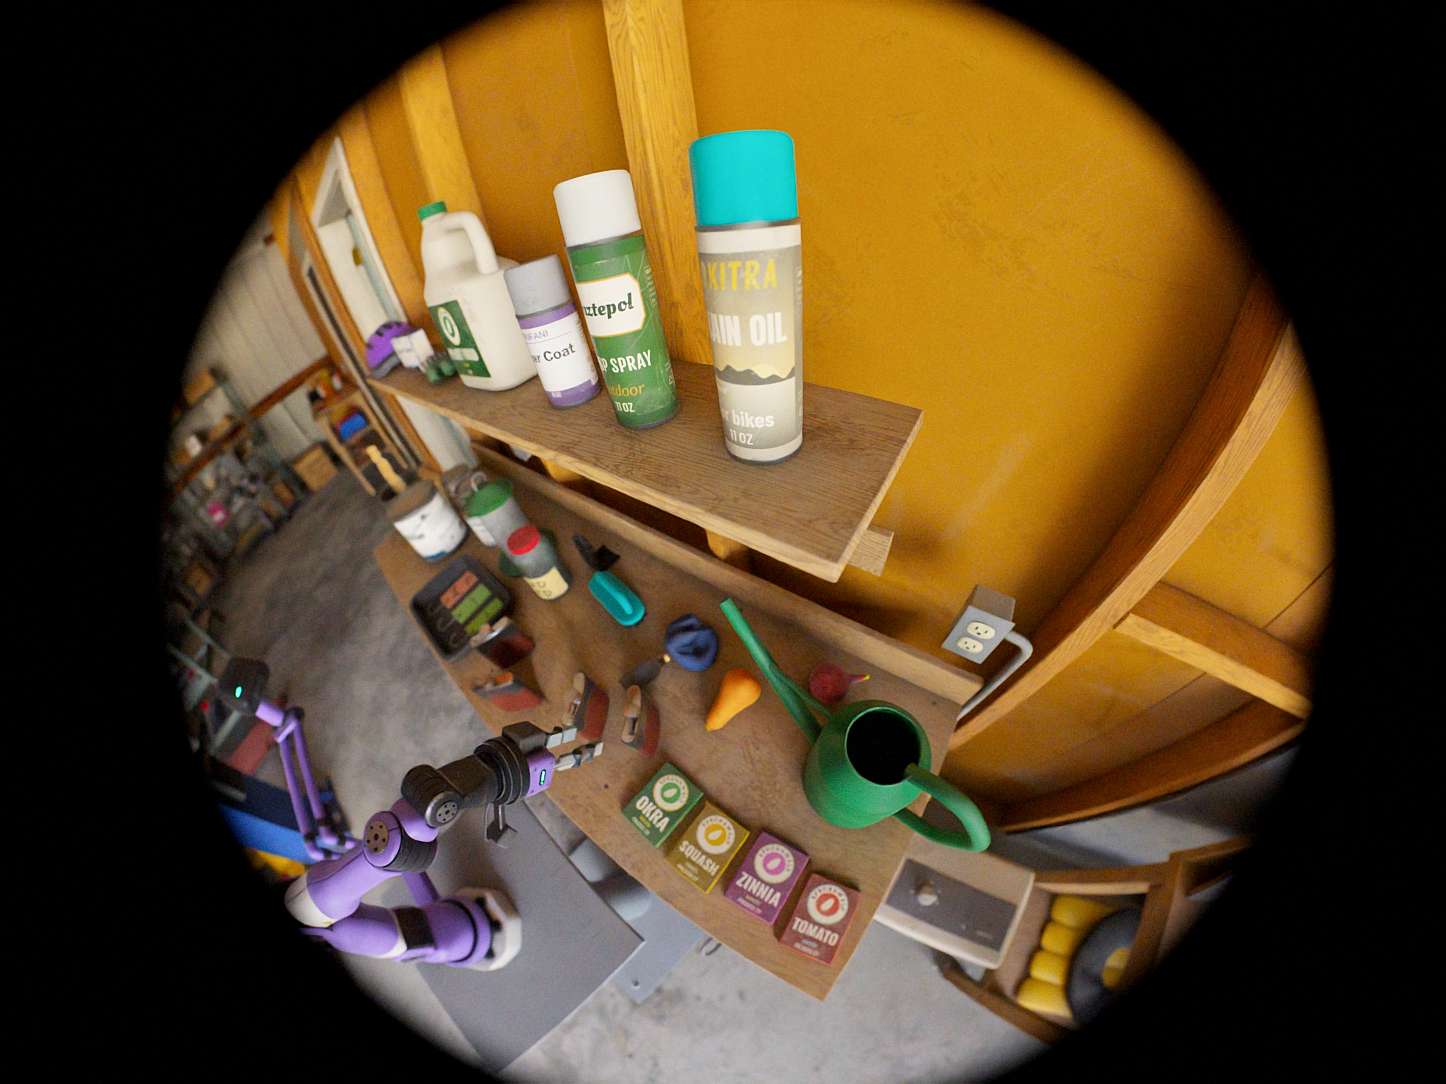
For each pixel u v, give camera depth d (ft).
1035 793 2.983
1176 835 1.595
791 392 0.872
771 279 0.666
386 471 2.927
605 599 2.614
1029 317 0.984
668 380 1.140
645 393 1.105
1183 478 0.811
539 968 1.320
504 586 2.945
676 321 1.452
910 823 1.471
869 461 0.978
